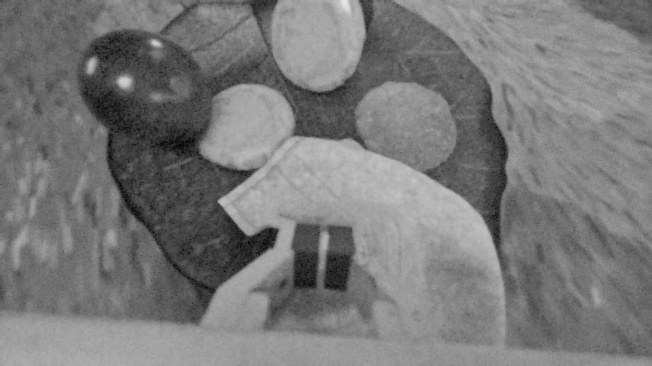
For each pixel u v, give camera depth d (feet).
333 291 0.322
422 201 0.576
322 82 0.719
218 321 0.175
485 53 0.889
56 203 0.651
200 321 0.550
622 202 0.674
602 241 0.631
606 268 0.606
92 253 0.603
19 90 0.795
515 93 0.818
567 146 0.741
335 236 0.273
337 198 0.614
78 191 0.664
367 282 0.231
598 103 0.807
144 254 0.604
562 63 0.875
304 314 0.322
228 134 0.657
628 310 0.570
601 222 0.651
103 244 0.612
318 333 0.324
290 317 0.324
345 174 0.623
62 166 0.692
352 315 0.327
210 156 0.647
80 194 0.661
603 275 0.599
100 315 0.552
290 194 0.635
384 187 0.614
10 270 0.585
